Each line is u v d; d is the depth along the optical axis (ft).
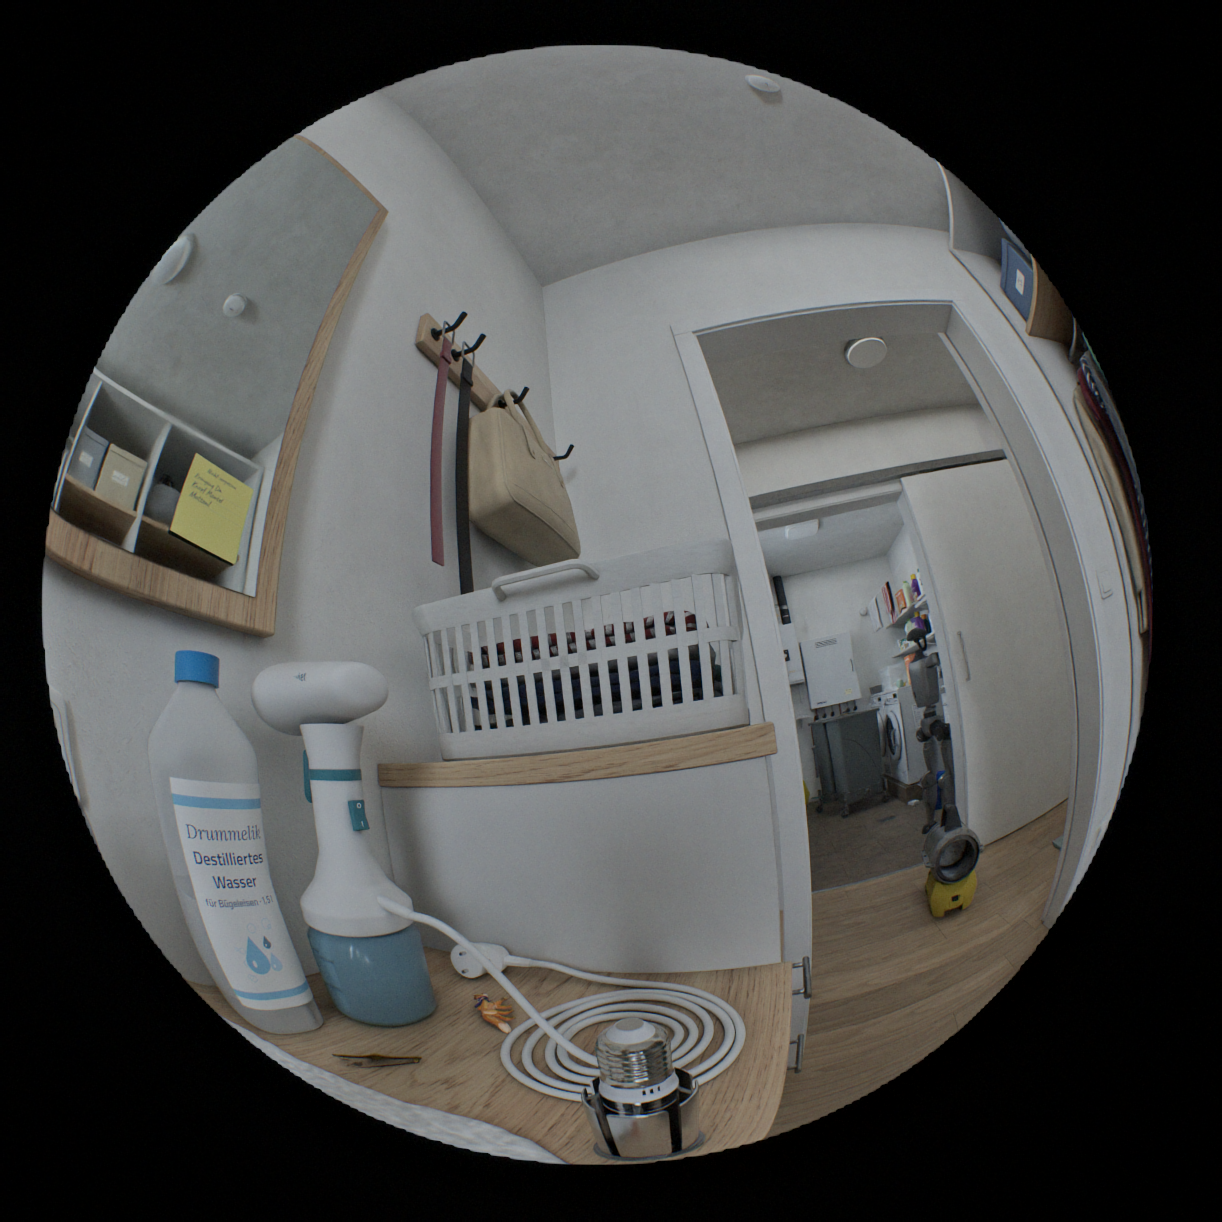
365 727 1.536
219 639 1.031
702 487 3.617
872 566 16.060
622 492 3.842
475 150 2.813
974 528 6.551
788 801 2.855
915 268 3.309
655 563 1.466
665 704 1.400
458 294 2.802
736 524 3.416
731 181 3.405
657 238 4.280
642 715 1.415
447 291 2.652
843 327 3.773
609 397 4.116
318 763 0.947
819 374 6.710
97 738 0.525
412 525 2.044
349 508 1.664
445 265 2.657
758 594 3.251
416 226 2.300
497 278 3.559
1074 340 1.808
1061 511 2.462
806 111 2.012
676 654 1.527
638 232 4.187
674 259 4.325
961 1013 1.407
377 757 1.553
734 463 3.526
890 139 1.816
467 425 2.364
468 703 1.593
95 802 0.423
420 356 2.278
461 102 2.066
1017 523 6.184
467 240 3.054
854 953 3.976
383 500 1.872
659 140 2.900
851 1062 1.772
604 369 4.218
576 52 1.397
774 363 6.492
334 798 0.930
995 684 5.896
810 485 7.812
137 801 0.607
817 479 7.991
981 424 6.898
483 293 3.218
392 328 2.041
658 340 4.099
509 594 1.595
